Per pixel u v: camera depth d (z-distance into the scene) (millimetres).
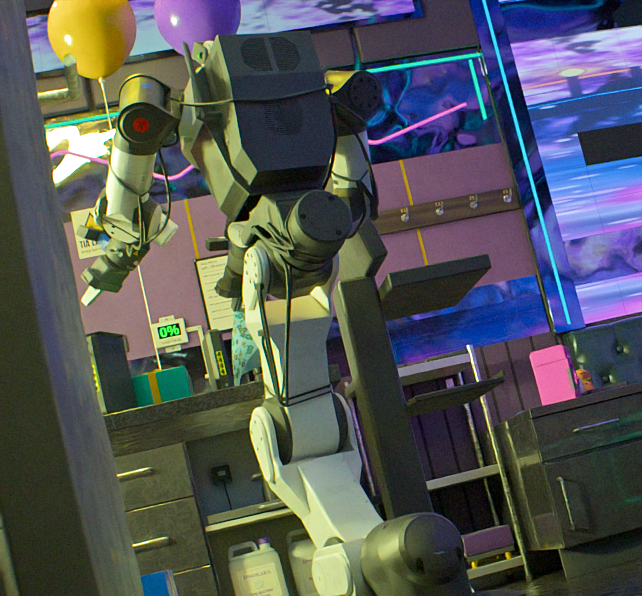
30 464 747
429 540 2137
